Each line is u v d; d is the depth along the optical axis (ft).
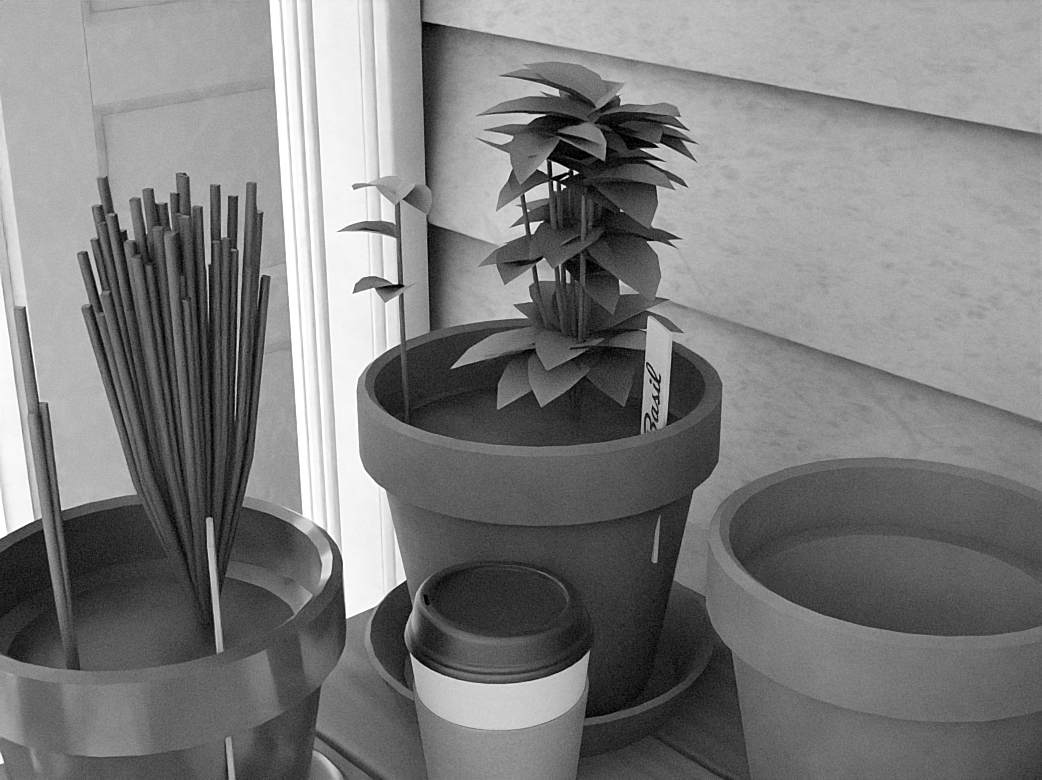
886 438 2.227
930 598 1.986
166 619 1.770
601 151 1.924
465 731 1.742
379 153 2.780
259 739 1.639
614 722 2.046
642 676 2.182
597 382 2.057
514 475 1.896
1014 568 1.907
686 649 2.266
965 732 1.643
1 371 6.050
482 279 2.840
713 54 2.241
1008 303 1.999
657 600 2.119
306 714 1.710
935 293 2.077
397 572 3.086
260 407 6.829
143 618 1.773
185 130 6.196
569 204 2.074
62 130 5.801
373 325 2.941
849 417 2.271
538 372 2.074
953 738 1.647
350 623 2.425
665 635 2.338
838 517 1.998
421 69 2.735
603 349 2.071
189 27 6.056
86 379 6.156
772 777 1.804
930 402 2.167
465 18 2.628
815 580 1.982
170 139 6.160
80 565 1.874
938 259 2.069
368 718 2.185
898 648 1.582
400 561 3.069
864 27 2.049
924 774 1.674
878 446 2.238
